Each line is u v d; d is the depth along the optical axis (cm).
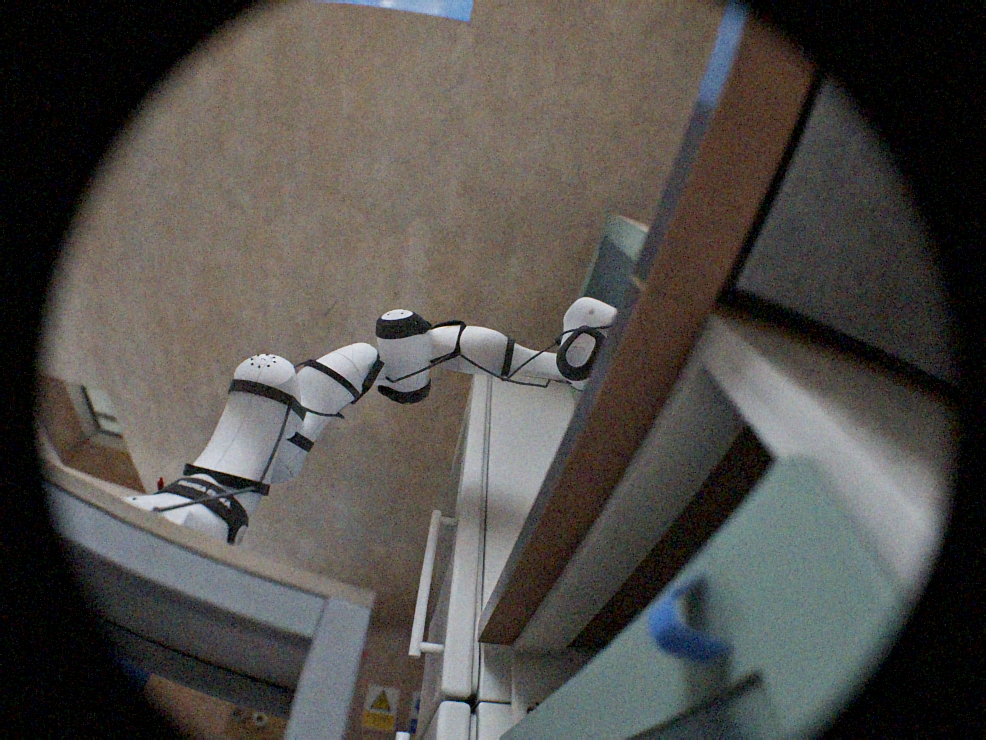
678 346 30.3
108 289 176.8
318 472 252.6
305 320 191.3
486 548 81.0
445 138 145.8
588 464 37.6
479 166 152.2
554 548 45.4
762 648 15.1
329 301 185.7
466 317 190.8
